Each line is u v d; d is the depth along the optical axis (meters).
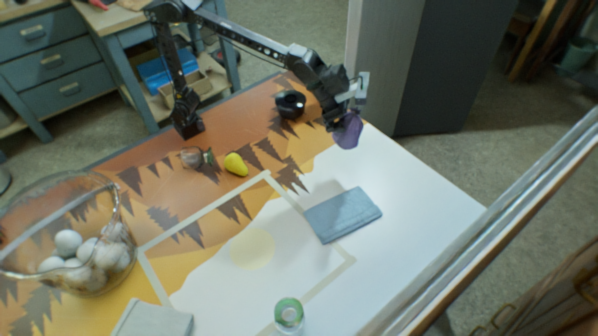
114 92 2.851
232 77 2.497
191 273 1.056
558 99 2.607
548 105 2.570
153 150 1.385
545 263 1.814
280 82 1.632
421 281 0.410
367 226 1.136
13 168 2.364
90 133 2.555
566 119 2.472
